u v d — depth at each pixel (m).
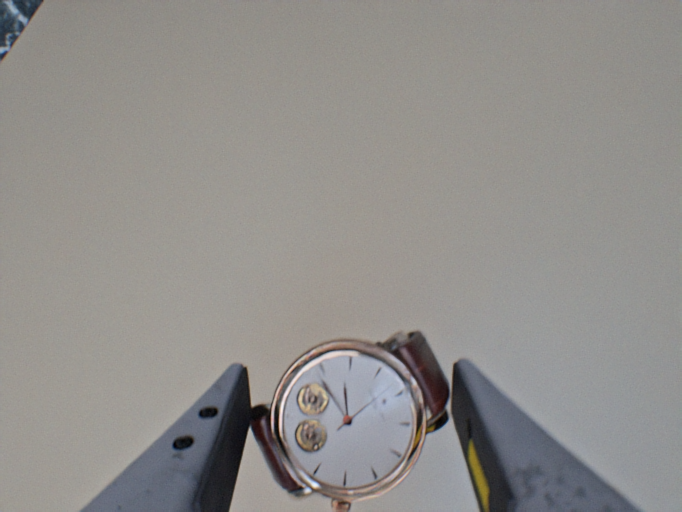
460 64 0.460
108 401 0.432
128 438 0.421
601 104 0.430
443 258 0.417
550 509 0.092
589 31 0.448
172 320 0.441
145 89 0.509
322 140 0.463
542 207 0.415
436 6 0.480
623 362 0.376
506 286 0.404
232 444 0.125
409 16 0.482
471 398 0.128
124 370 0.436
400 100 0.461
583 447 0.366
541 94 0.440
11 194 0.502
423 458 0.381
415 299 0.412
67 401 0.437
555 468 0.102
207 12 0.521
